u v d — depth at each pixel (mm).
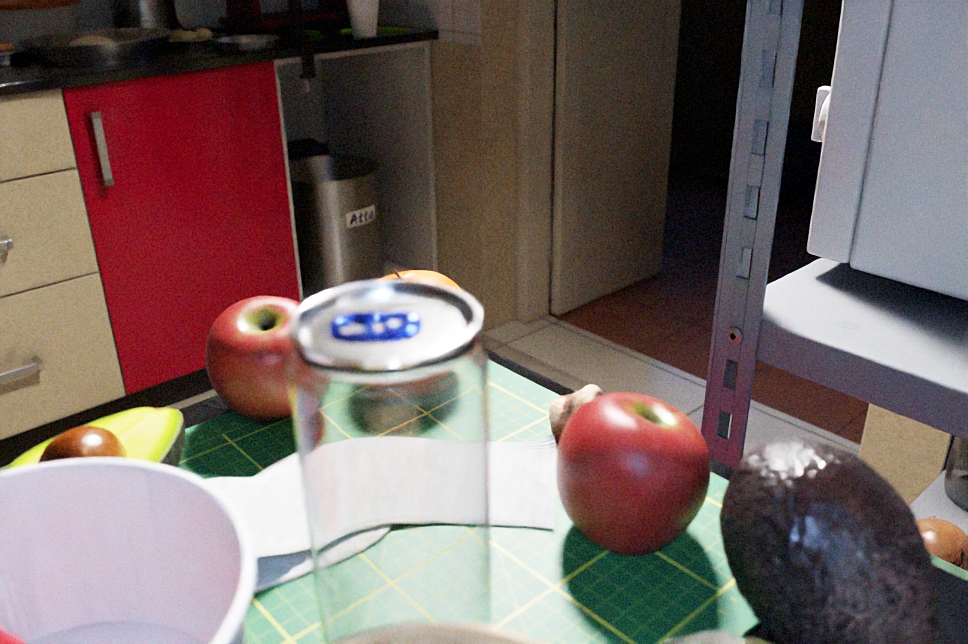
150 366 2065
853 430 2046
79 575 331
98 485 319
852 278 576
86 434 378
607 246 2709
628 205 2718
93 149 1818
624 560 379
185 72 1902
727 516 320
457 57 2300
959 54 469
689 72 4330
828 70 3790
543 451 453
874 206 532
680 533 369
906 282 531
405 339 235
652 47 2558
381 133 2623
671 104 2709
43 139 1744
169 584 329
